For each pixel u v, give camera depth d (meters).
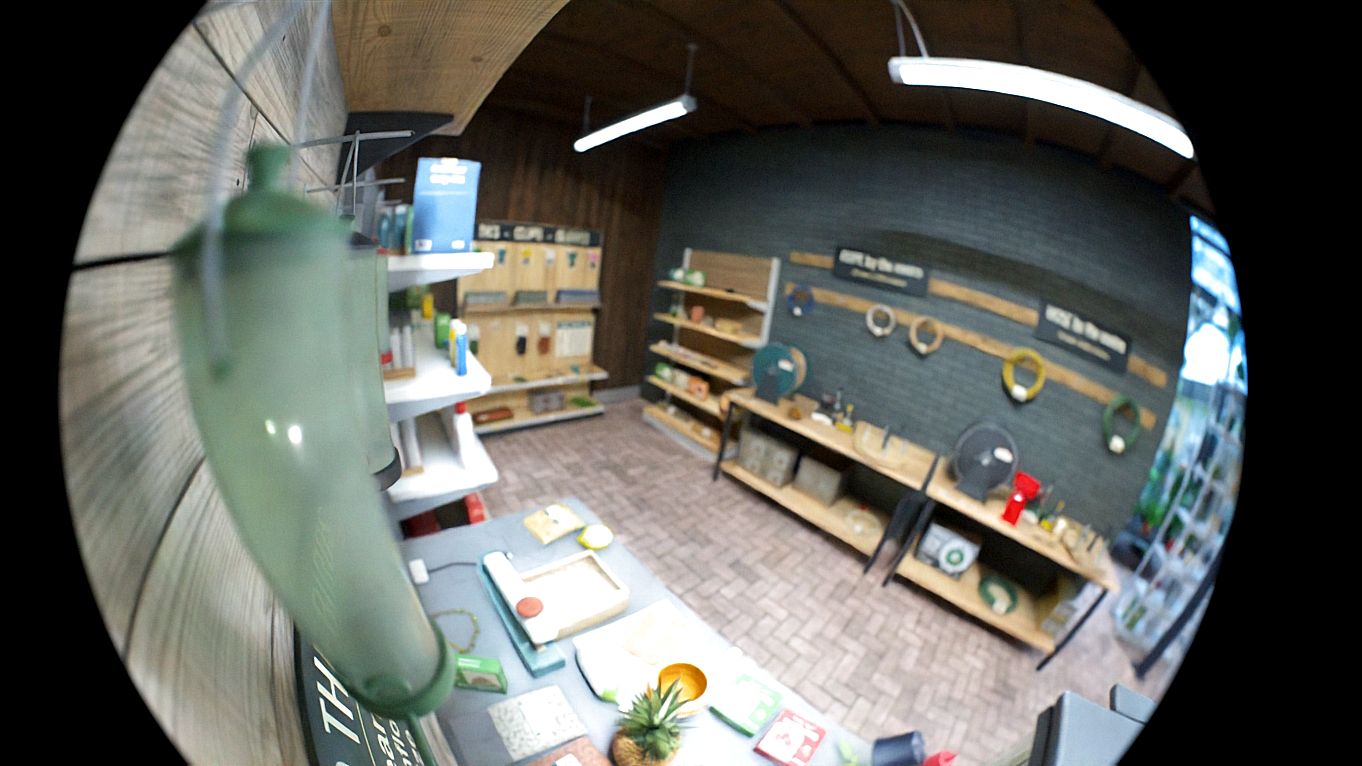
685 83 2.056
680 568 2.065
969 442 1.553
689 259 3.696
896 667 1.280
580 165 3.139
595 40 1.509
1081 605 1.116
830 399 2.364
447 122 0.526
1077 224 0.956
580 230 3.383
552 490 2.658
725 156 3.117
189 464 0.075
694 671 0.648
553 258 3.230
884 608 1.708
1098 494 1.003
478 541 0.999
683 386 3.644
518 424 3.352
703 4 1.081
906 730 0.896
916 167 1.808
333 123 0.310
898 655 1.353
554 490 2.662
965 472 1.576
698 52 1.484
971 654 1.202
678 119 2.801
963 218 1.650
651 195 3.780
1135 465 0.749
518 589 0.689
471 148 2.433
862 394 2.525
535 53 1.625
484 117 2.364
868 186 2.151
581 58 1.626
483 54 0.321
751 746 0.492
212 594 0.063
